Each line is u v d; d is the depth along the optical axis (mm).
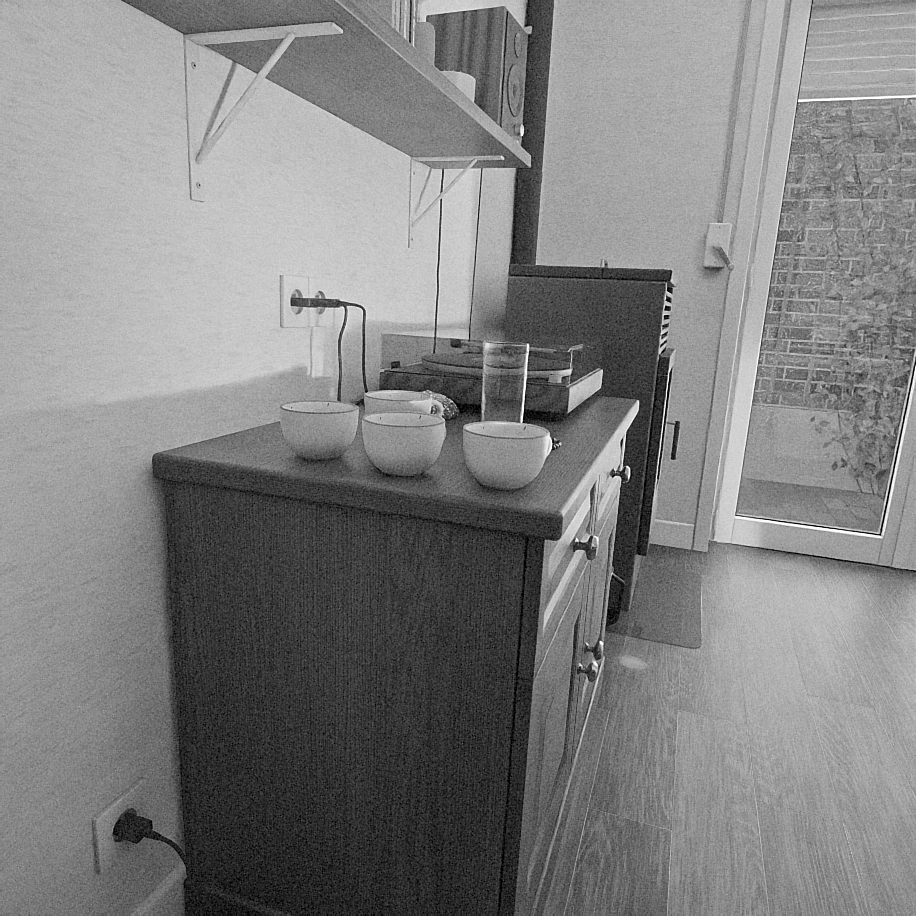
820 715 1596
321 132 1096
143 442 814
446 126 1158
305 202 1077
